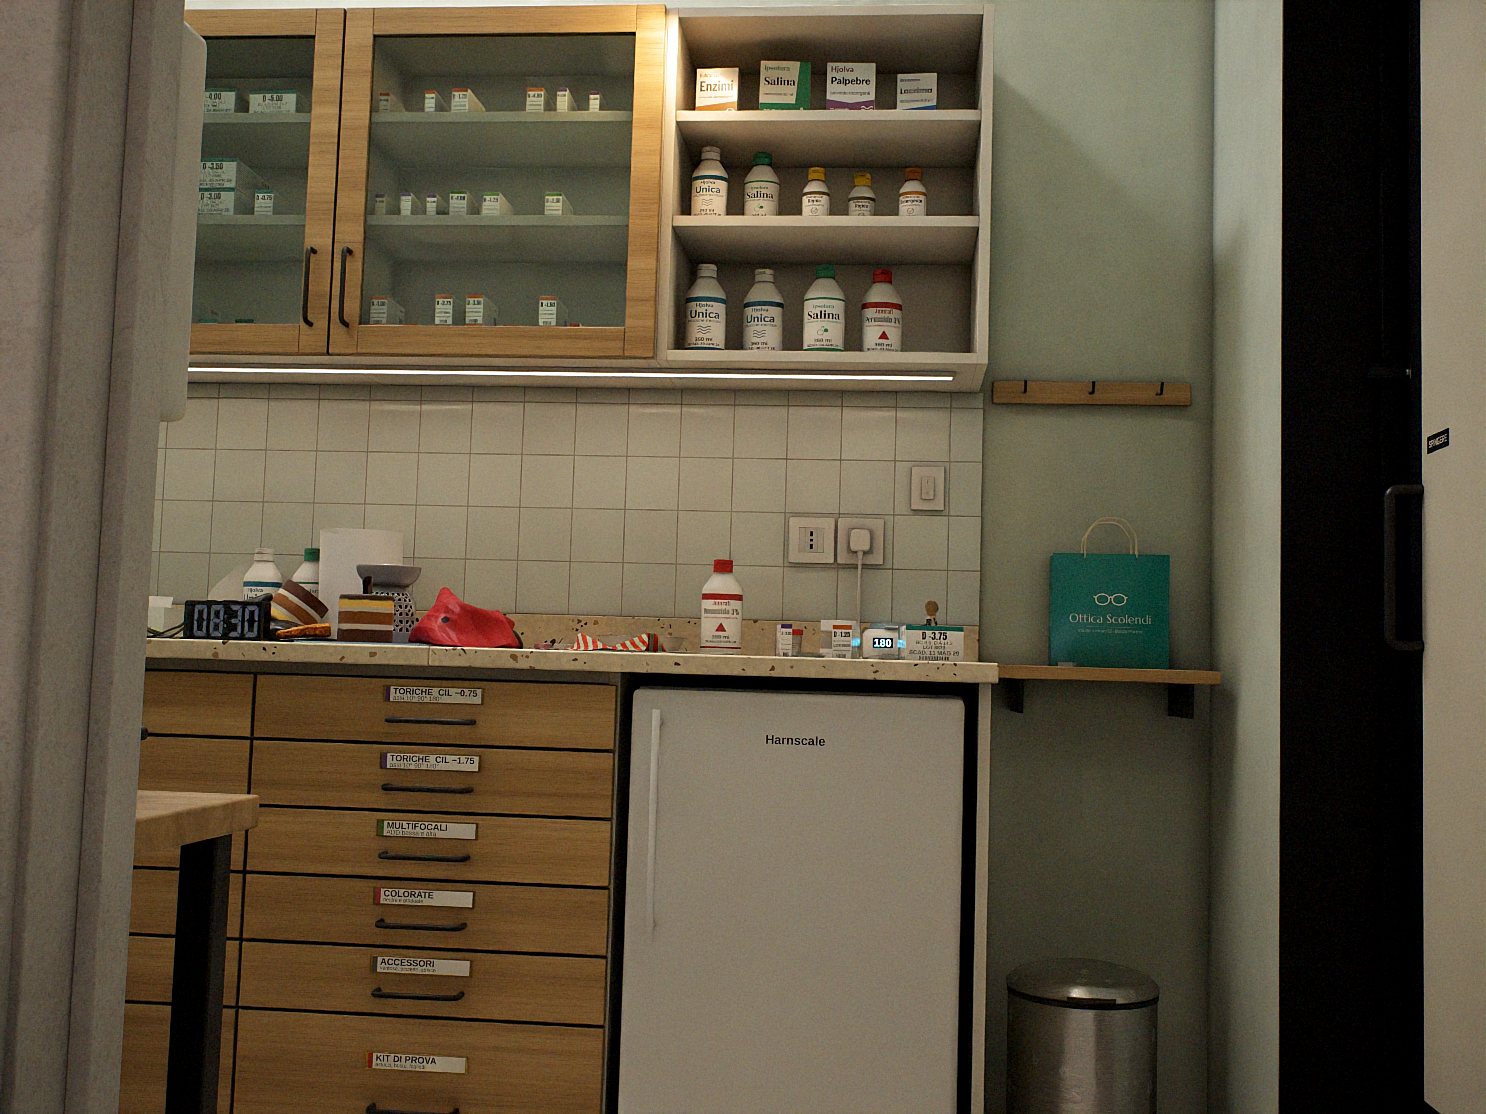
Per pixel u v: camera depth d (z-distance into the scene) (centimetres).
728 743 229.7
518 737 232.8
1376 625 222.3
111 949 75.6
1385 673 220.1
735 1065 225.9
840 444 283.4
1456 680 201.2
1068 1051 243.6
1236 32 264.8
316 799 235.0
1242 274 255.9
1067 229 283.3
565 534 286.9
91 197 74.4
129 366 76.5
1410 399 222.1
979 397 281.7
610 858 230.9
